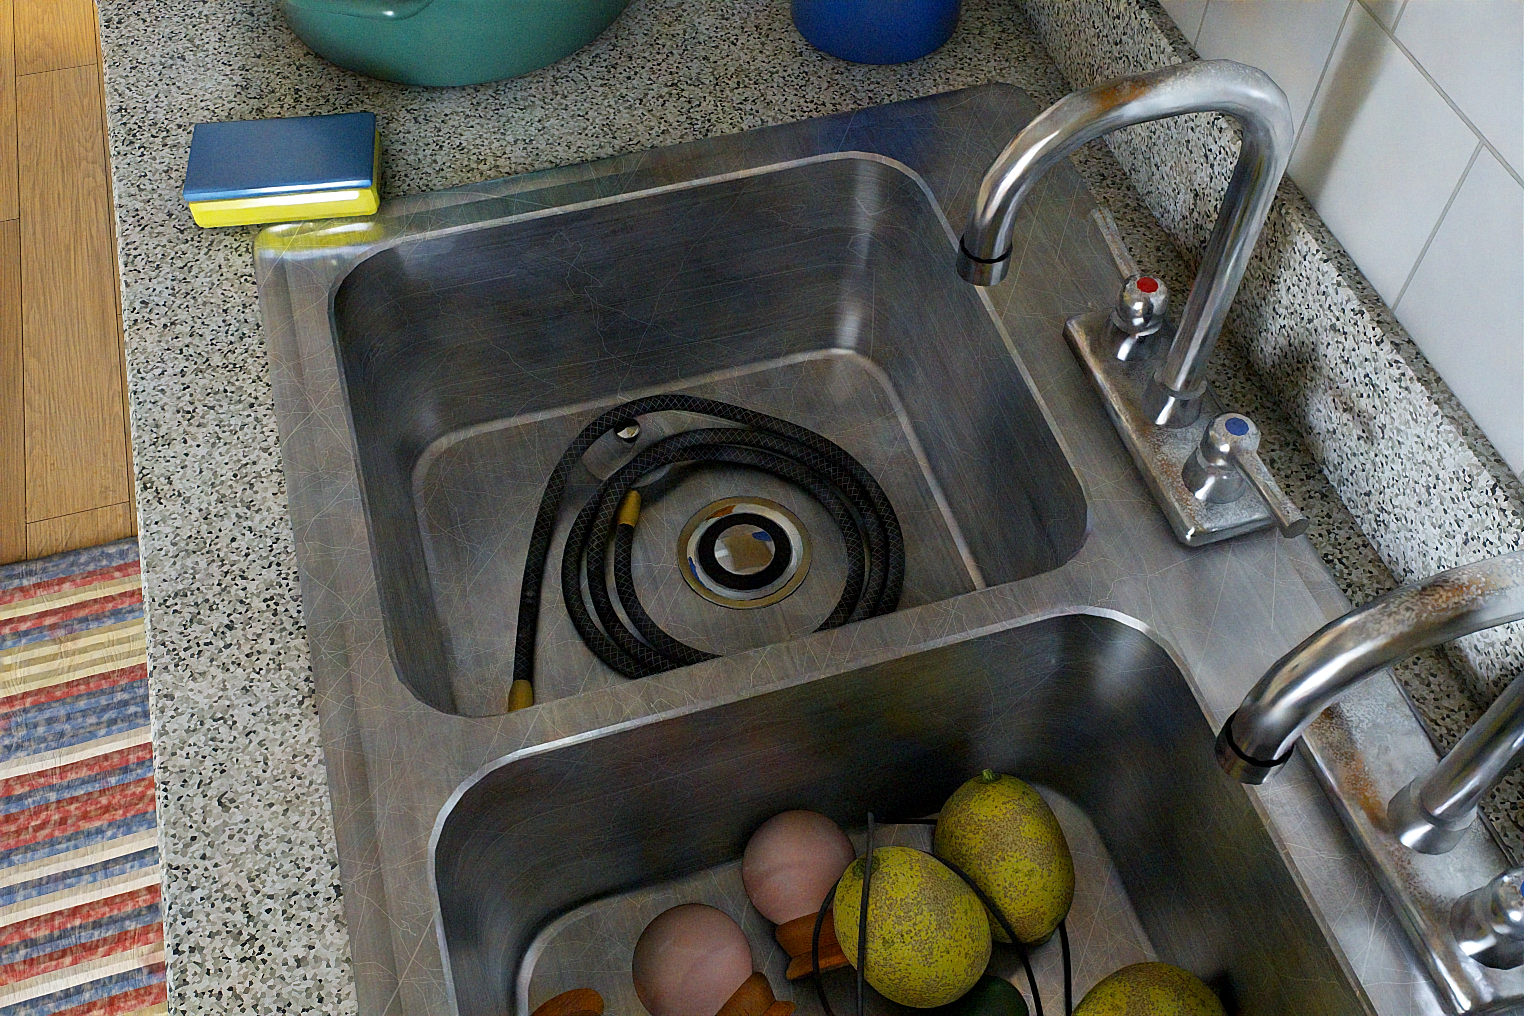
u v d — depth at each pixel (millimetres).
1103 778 827
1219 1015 728
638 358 1018
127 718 1706
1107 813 836
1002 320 853
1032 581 747
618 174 922
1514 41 608
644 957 752
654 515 979
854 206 967
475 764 684
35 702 1717
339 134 899
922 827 851
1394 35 677
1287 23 753
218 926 641
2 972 1535
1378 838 648
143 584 746
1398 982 630
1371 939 641
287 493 776
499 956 768
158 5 1018
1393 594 455
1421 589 452
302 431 797
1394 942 640
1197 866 745
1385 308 727
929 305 949
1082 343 820
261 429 802
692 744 727
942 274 918
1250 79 600
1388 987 629
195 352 834
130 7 1016
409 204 901
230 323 847
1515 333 646
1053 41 985
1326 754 672
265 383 821
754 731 735
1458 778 604
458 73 956
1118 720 788
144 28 1003
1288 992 684
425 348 953
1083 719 807
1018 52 1001
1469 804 614
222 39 998
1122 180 927
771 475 1000
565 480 976
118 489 1903
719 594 942
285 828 667
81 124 2315
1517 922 588
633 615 921
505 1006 758
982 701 784
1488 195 642
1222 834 713
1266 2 767
